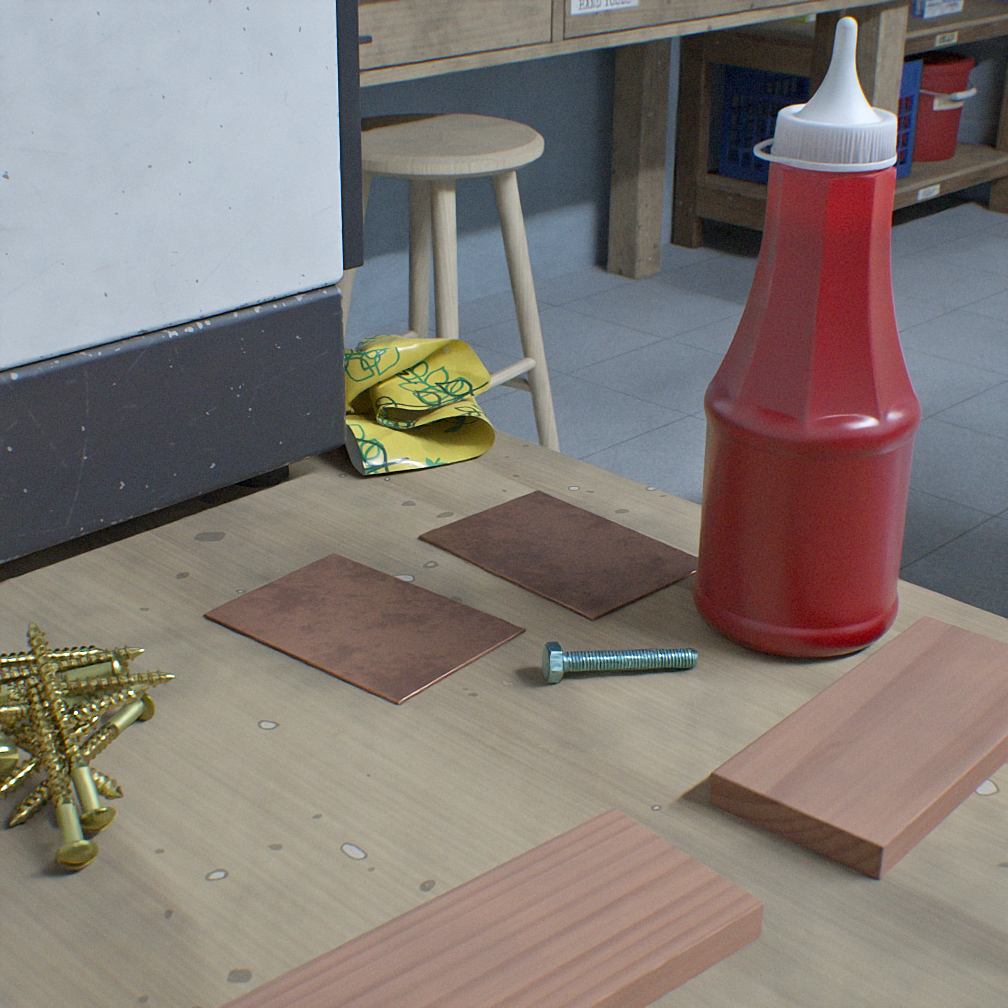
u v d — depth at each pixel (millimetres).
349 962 445
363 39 2229
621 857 488
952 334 3512
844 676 584
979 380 3258
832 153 557
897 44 3280
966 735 550
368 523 723
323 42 686
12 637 628
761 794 519
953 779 527
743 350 599
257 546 701
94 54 613
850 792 520
